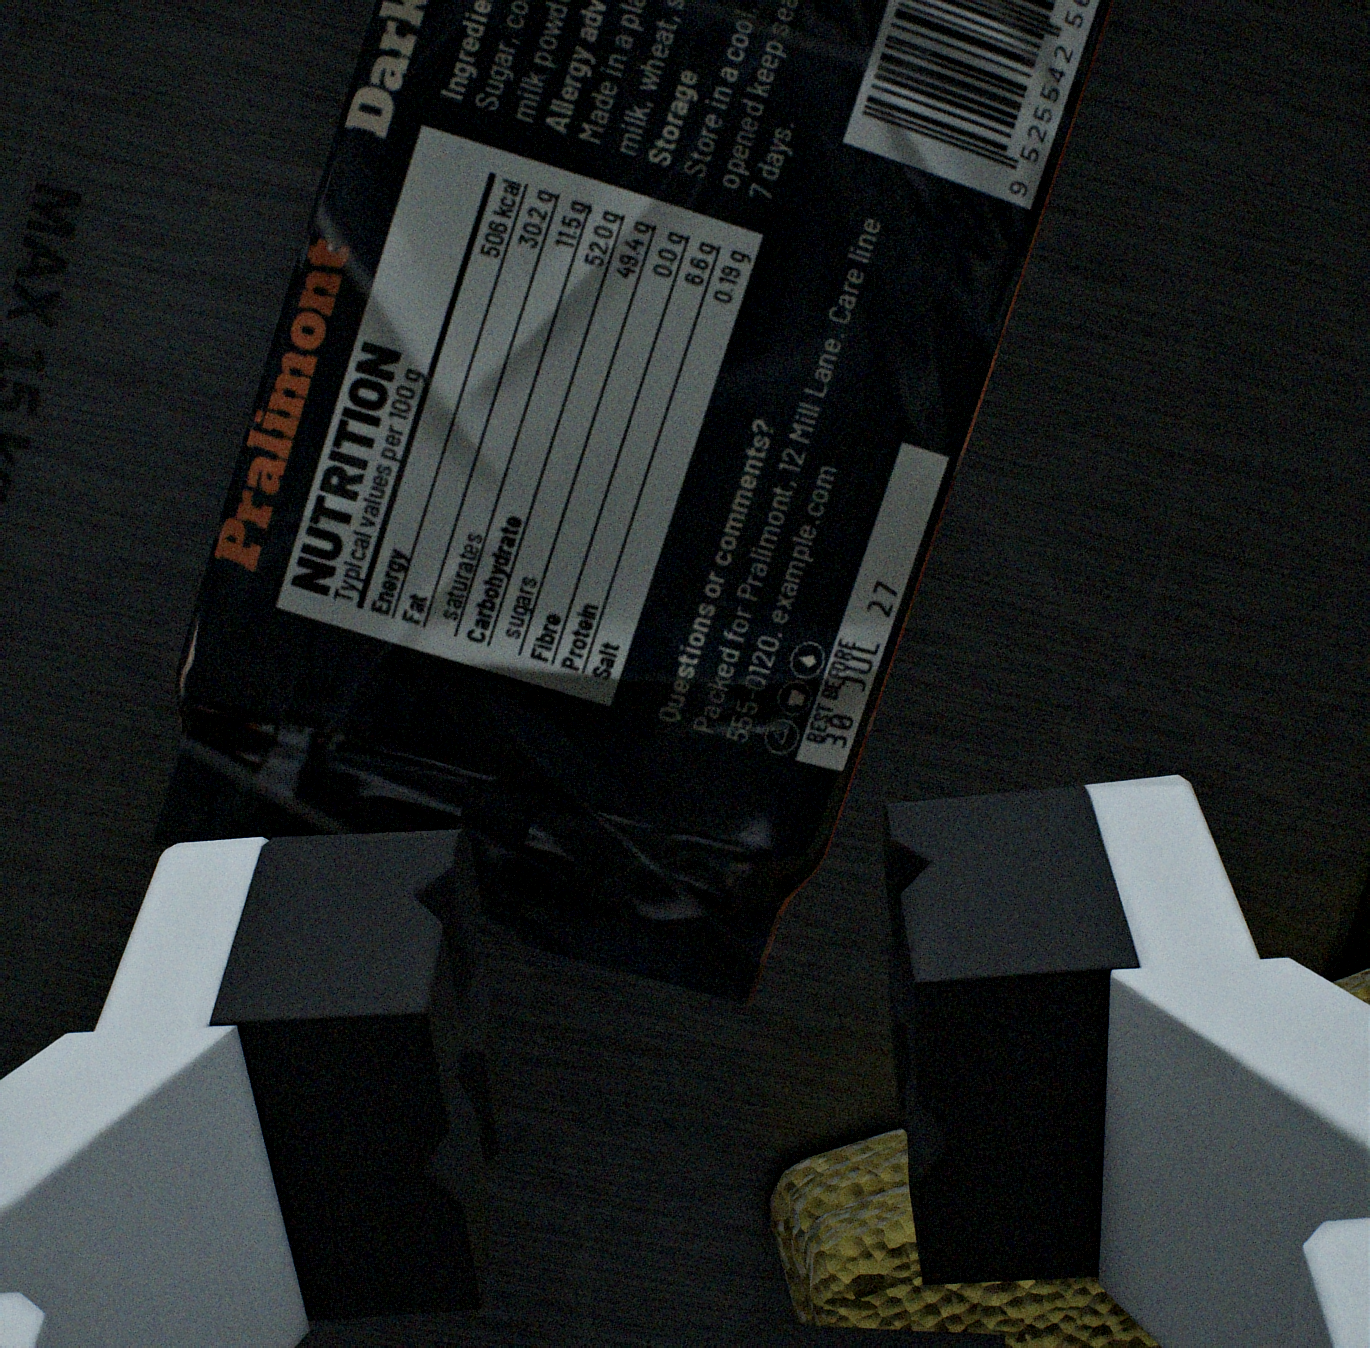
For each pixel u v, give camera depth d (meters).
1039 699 0.233
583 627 0.213
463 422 0.208
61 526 0.218
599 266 0.207
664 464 0.211
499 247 0.206
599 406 0.209
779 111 0.206
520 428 0.209
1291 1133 0.080
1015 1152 0.093
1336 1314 0.068
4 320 0.213
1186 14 0.220
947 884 0.095
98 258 0.213
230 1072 0.090
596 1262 0.240
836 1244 0.219
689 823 0.219
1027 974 0.088
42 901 0.225
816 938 0.235
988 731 0.233
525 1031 0.234
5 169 0.210
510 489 0.210
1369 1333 0.067
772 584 0.215
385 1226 0.095
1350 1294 0.069
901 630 0.221
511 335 0.207
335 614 0.211
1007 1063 0.091
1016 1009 0.089
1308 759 0.238
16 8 0.207
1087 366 0.226
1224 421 0.229
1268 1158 0.081
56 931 0.226
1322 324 0.228
